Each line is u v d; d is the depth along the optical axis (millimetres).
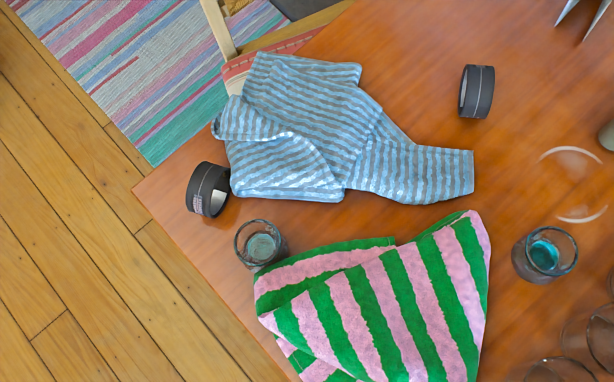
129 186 1543
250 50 1125
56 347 1416
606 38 737
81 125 1621
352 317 595
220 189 711
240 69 1064
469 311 607
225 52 1095
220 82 1616
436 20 770
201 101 1602
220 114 737
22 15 1765
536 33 749
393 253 641
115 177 1556
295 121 705
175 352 1383
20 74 1700
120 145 1588
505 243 661
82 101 1648
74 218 1527
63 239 1510
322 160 658
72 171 1575
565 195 673
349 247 663
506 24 758
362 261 658
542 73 729
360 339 581
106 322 1424
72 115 1635
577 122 702
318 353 600
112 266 1472
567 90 718
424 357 577
